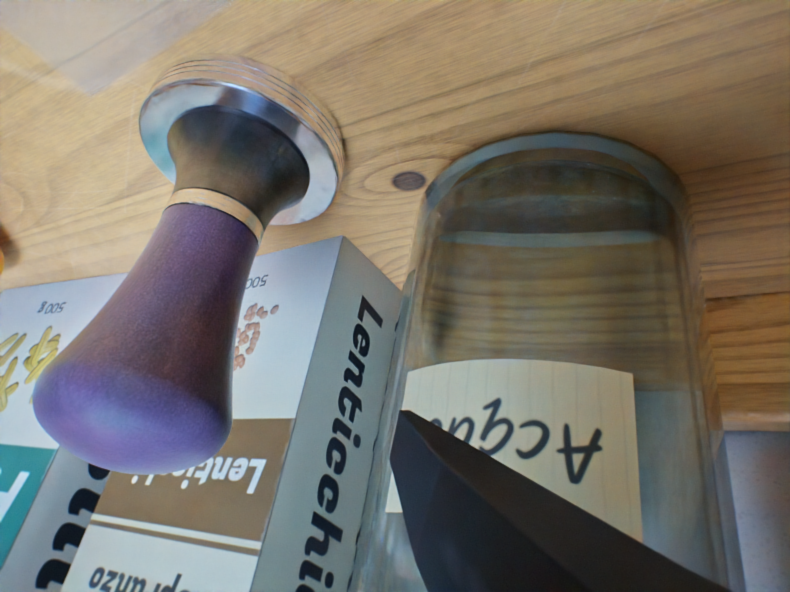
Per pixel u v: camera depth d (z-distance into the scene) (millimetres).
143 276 118
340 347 181
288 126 136
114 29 132
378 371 198
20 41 141
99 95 153
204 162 134
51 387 100
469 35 117
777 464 166
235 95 130
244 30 126
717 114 123
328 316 178
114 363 101
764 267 168
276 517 147
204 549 152
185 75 130
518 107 131
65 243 237
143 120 143
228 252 128
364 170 161
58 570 202
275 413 164
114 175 186
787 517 159
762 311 176
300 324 179
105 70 144
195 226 126
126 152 173
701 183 142
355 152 155
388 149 152
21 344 258
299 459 157
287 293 192
